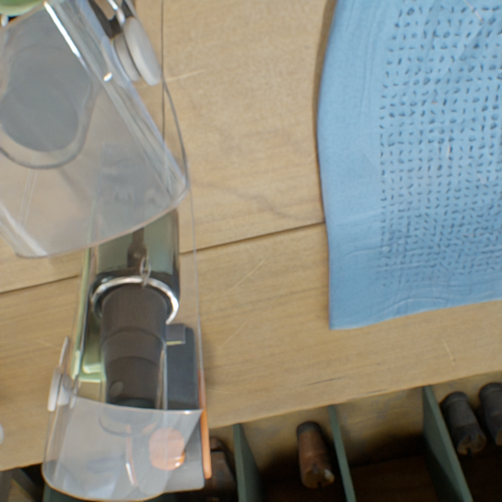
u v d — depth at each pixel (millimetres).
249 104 243
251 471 1746
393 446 1908
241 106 243
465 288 321
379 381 380
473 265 311
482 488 1853
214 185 268
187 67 230
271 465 1913
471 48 232
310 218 286
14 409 362
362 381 378
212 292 312
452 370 380
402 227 289
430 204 282
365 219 279
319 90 241
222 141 253
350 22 219
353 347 354
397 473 1933
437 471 1746
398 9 218
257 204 277
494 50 233
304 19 222
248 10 218
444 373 381
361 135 251
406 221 287
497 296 328
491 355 373
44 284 299
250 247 294
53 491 1689
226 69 232
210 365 352
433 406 1623
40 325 316
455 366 377
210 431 1748
